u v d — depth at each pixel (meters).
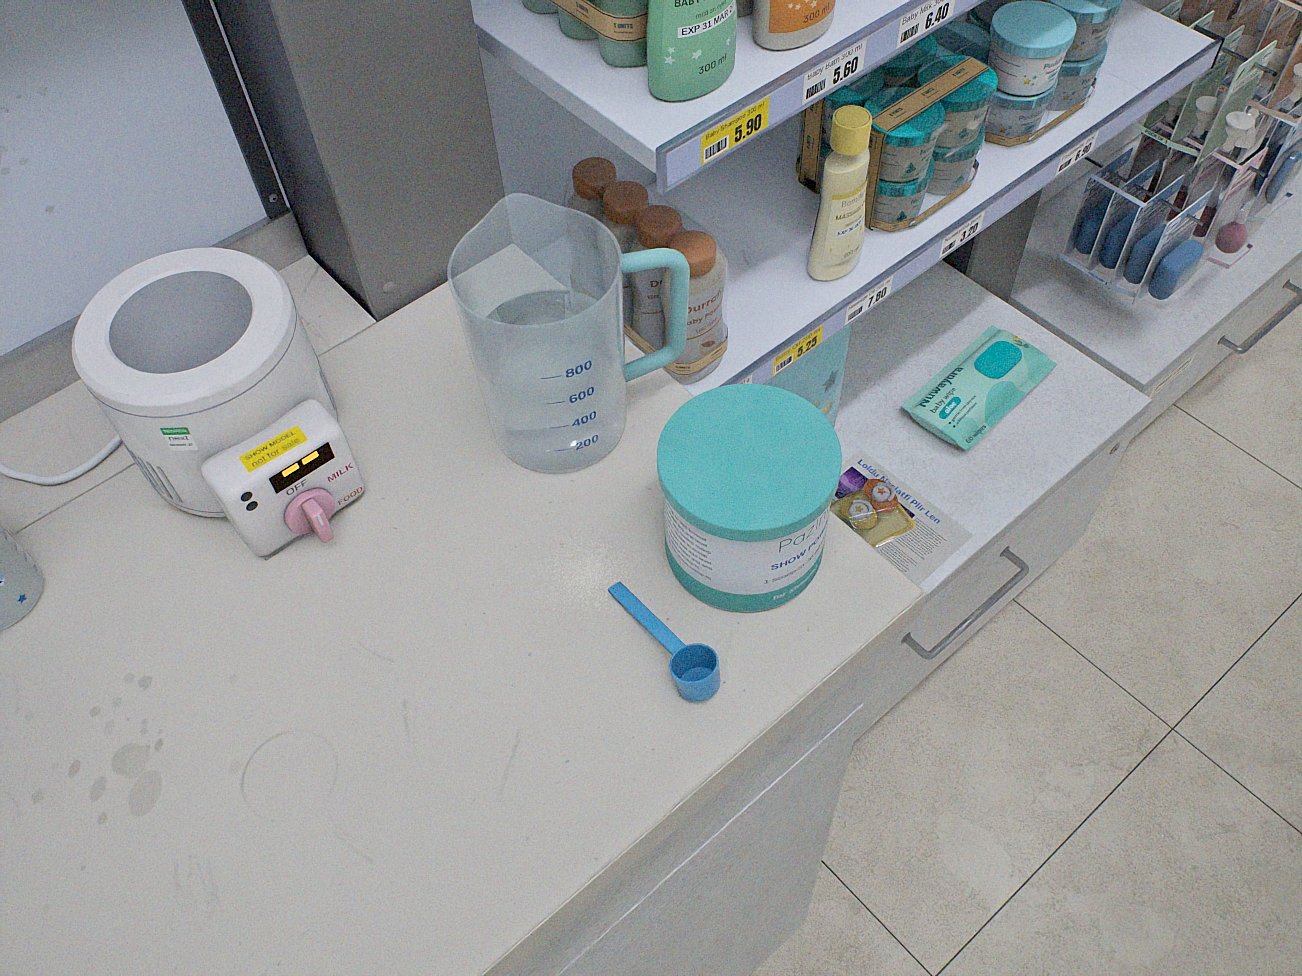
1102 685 1.640
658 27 0.719
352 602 0.719
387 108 0.755
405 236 0.835
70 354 0.819
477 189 0.854
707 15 0.717
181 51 0.747
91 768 0.661
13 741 0.672
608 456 0.780
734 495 0.637
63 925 0.609
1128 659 1.663
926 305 1.540
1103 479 1.536
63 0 0.680
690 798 0.641
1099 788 1.552
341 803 0.643
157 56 0.738
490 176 0.854
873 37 0.805
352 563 0.736
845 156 0.967
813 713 0.791
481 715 0.671
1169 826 1.519
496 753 0.657
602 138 1.064
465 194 0.849
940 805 1.546
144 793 0.651
